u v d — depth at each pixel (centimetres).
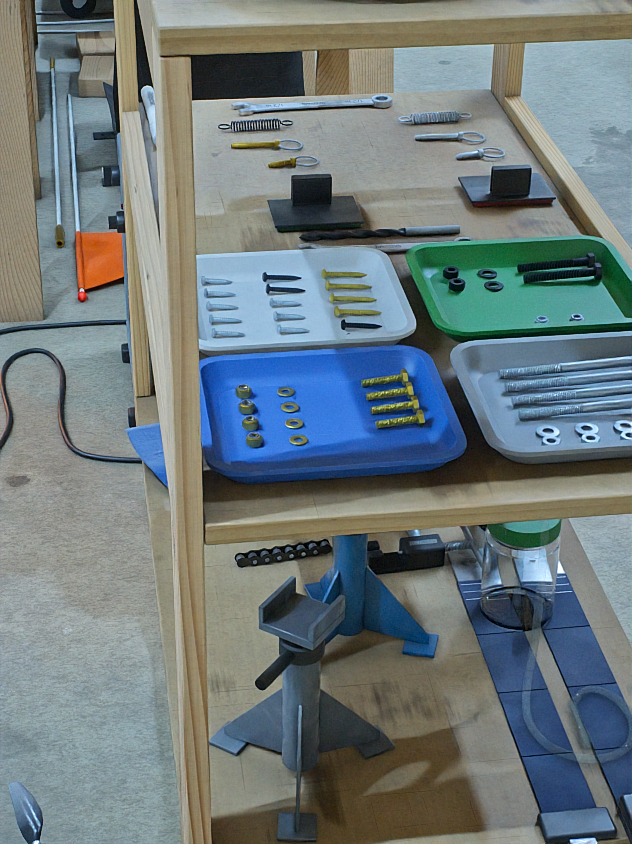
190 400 109.3
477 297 144.2
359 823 137.6
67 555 196.5
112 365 235.9
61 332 244.1
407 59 350.2
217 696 151.0
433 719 148.7
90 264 261.8
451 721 148.5
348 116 181.9
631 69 346.6
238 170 168.5
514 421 126.5
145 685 176.6
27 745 168.5
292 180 158.6
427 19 98.5
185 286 105.0
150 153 172.0
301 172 168.3
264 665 154.8
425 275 147.5
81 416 223.8
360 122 180.4
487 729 147.7
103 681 177.1
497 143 175.8
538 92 334.1
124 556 196.5
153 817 160.1
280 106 183.0
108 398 228.0
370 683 152.8
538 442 123.9
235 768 143.0
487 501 117.6
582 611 162.2
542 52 355.2
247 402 127.0
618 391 128.9
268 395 129.3
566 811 137.9
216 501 117.1
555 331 137.0
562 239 150.2
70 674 178.0
